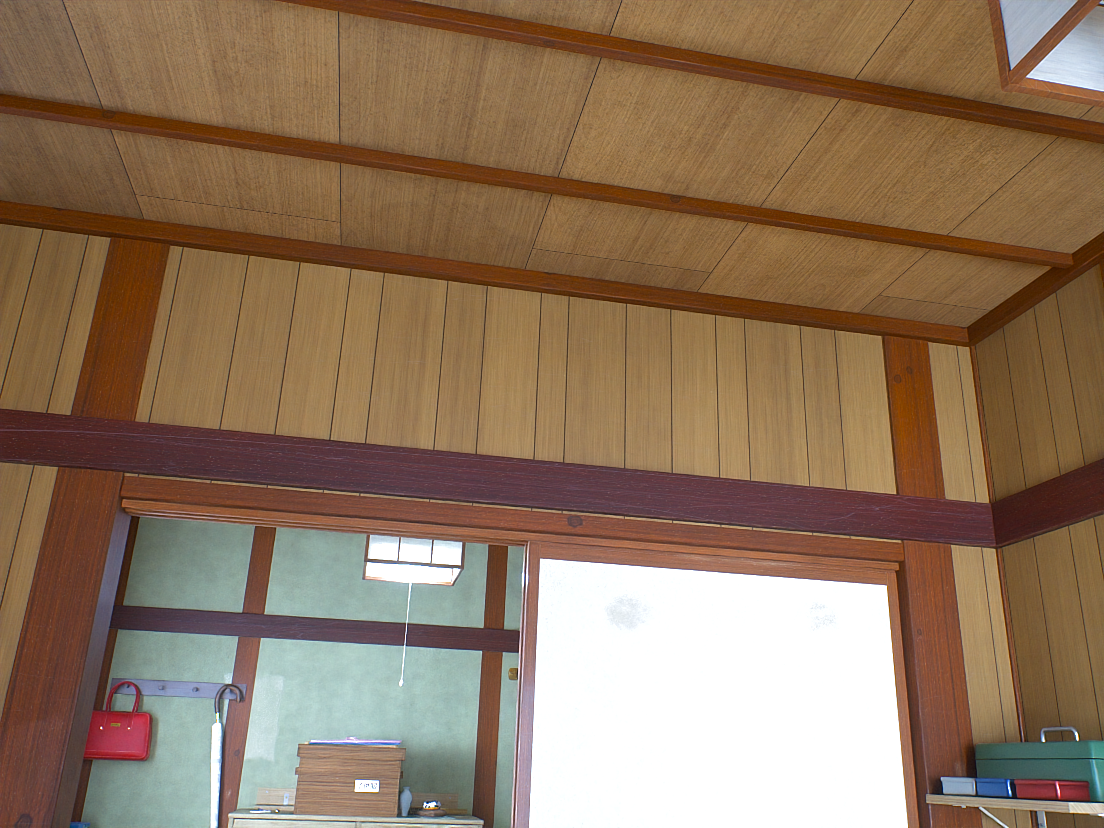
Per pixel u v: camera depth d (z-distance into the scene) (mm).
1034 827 2126
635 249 2218
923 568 2288
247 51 1645
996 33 981
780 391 2384
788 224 2044
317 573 4758
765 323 2443
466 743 4627
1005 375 2397
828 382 2421
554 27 1559
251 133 1849
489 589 4901
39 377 2031
